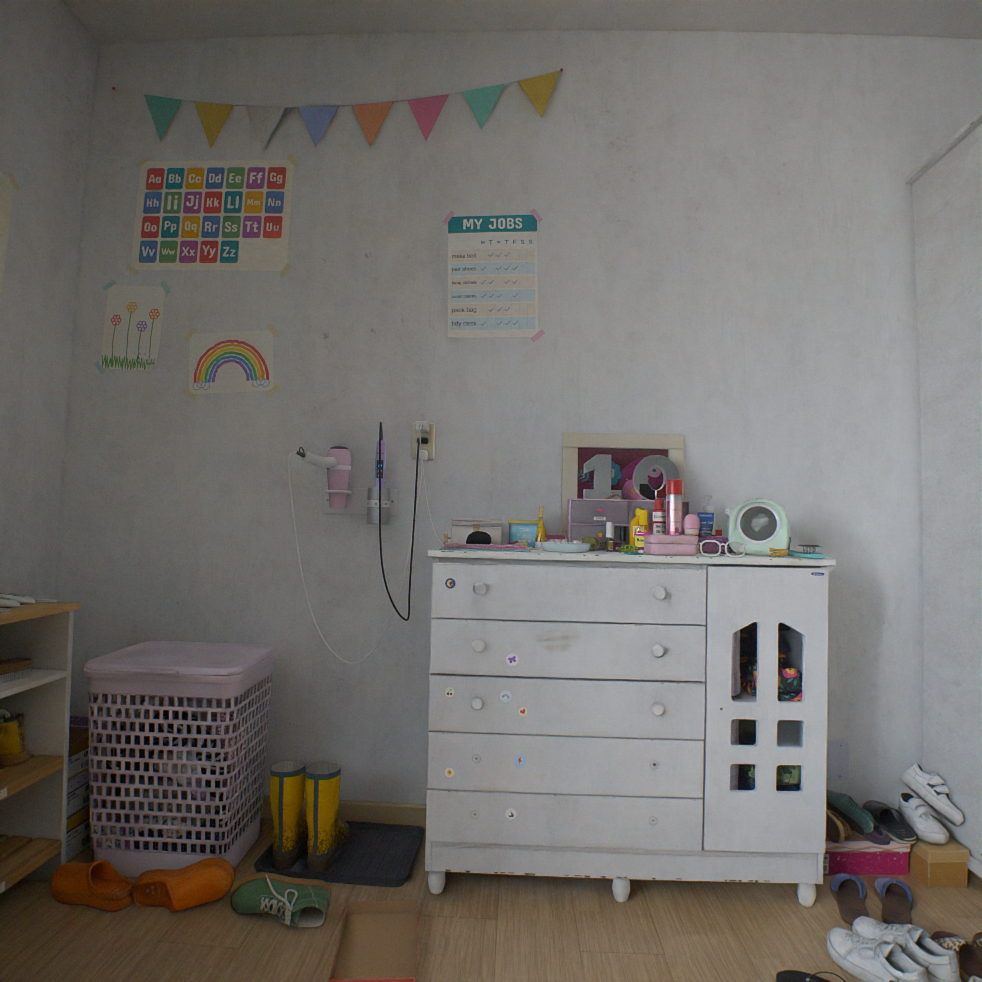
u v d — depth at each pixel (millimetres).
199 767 1648
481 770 1614
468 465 2075
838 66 2104
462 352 2098
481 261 2110
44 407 2036
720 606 1614
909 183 2044
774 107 2105
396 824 1965
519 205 2121
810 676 1593
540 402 2078
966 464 1778
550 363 2084
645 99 2125
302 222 2149
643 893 1653
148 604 2092
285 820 1714
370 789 2025
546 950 1419
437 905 1584
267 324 2133
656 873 1597
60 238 2080
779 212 2082
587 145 2124
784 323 2059
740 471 2037
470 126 2145
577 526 1981
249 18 2115
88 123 2189
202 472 2111
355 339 2116
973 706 1718
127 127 2200
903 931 1358
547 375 2082
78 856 1737
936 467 1913
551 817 1599
